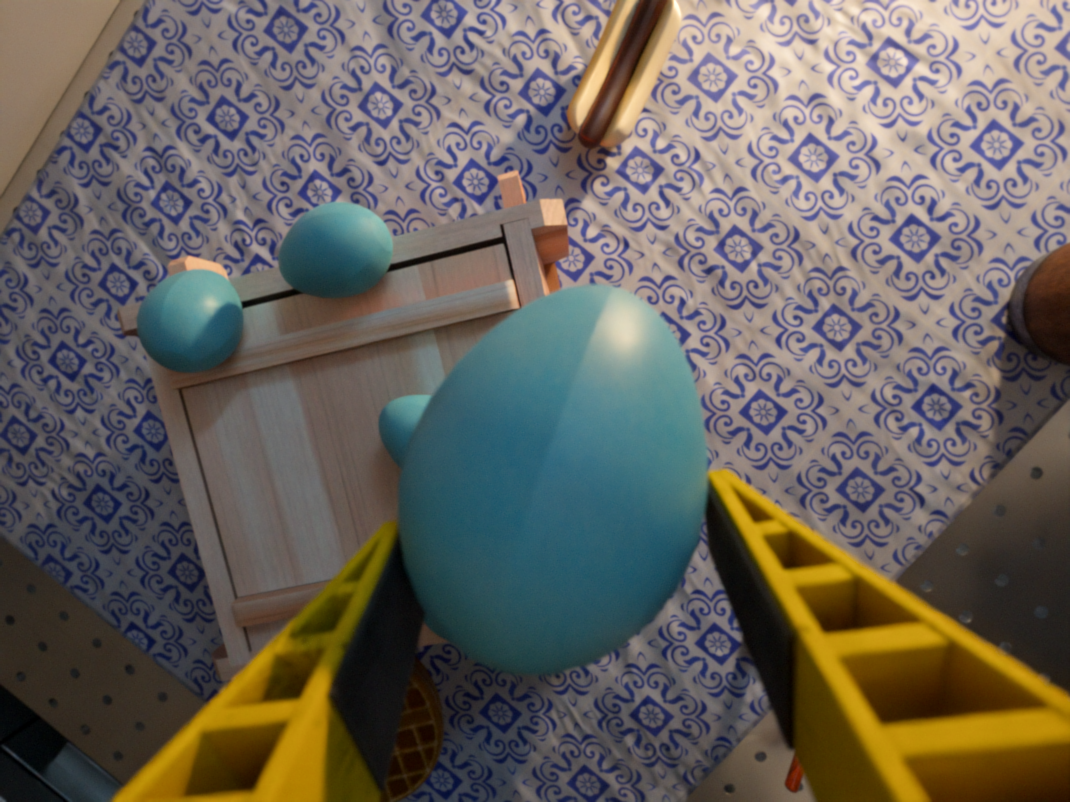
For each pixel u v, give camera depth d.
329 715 0.071
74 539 0.604
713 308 0.523
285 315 0.384
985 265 0.500
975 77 0.486
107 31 0.550
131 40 0.548
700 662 0.556
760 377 0.526
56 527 0.604
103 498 0.596
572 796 0.581
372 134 0.536
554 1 0.510
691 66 0.505
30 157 0.569
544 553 0.076
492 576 0.078
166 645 0.606
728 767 0.565
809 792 0.560
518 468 0.078
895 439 0.520
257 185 0.550
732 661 0.553
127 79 0.552
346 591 0.090
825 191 0.505
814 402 0.523
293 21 0.533
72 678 0.621
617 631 0.084
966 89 0.488
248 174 0.550
